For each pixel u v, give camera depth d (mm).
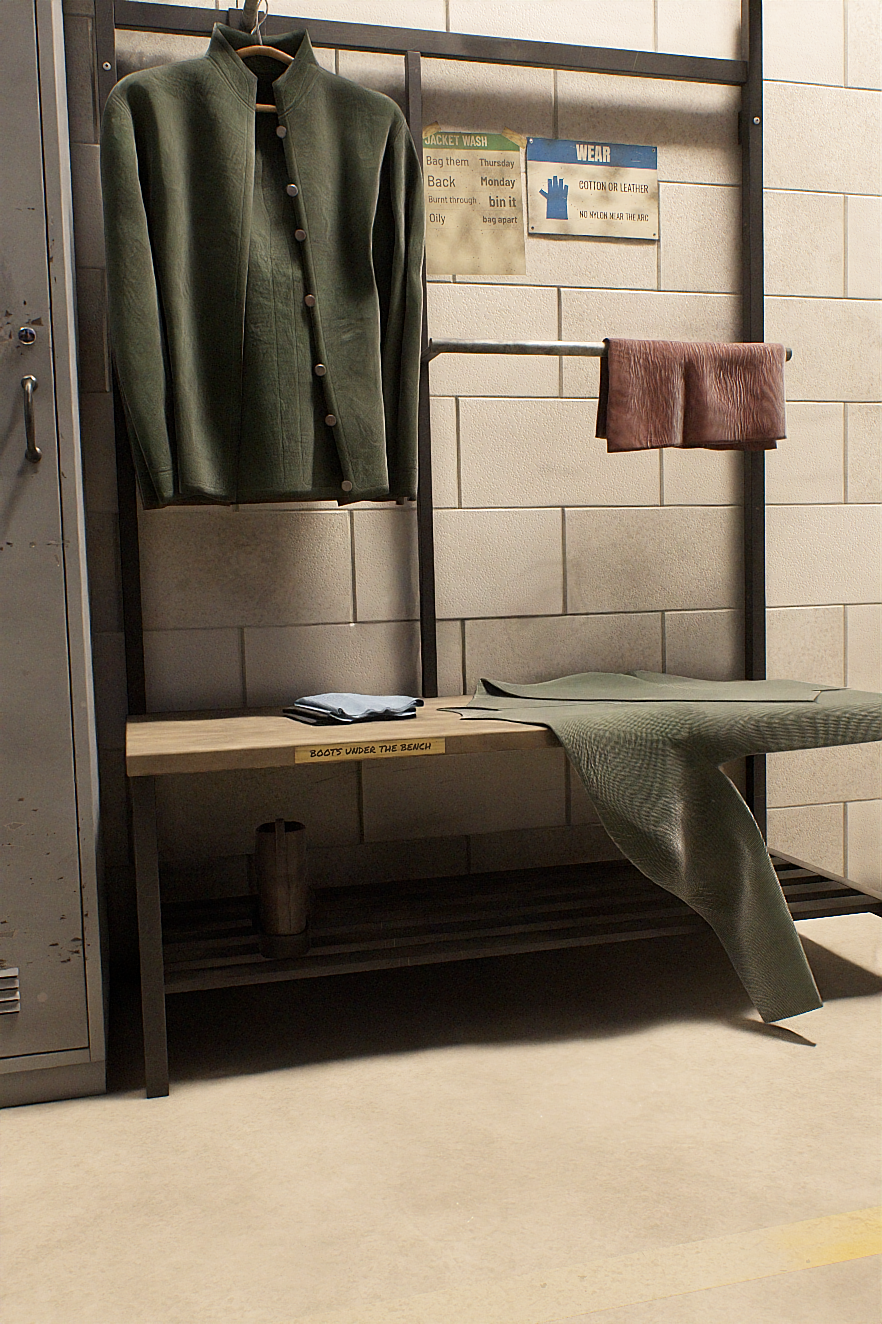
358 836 2129
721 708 1742
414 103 2021
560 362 2169
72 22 1908
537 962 2066
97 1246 1216
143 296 1716
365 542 2094
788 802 2357
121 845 2019
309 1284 1140
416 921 1882
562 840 2233
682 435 2085
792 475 2309
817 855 2383
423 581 2083
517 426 2153
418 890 2072
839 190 2294
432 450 2114
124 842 2020
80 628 1521
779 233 2266
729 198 2233
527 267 2138
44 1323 1091
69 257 1647
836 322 2311
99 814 1807
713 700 1883
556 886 2044
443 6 2065
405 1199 1291
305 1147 1416
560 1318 1078
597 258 2172
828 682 2362
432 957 1699
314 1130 1459
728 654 2298
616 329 2191
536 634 2191
